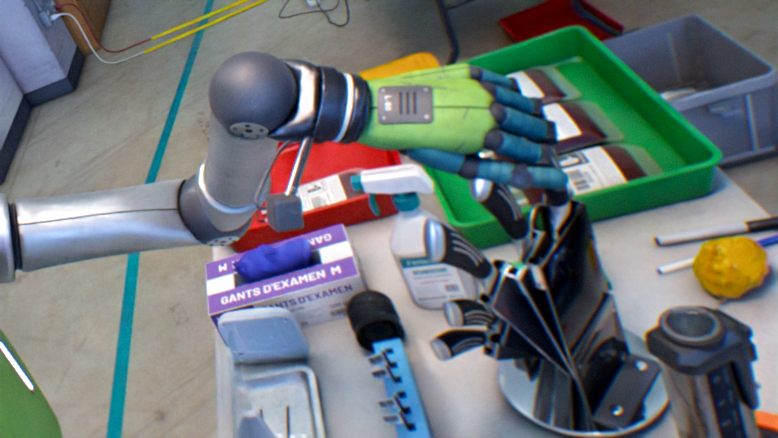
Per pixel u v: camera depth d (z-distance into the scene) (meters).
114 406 2.232
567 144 1.186
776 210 1.729
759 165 1.845
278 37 3.710
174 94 3.755
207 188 0.821
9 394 0.733
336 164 1.467
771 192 1.771
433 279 1.054
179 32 4.396
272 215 0.583
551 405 0.876
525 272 0.784
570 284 0.799
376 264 1.211
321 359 1.111
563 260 0.787
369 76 1.992
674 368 0.554
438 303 1.074
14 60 4.432
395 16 3.316
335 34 3.449
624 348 0.871
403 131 0.588
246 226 0.899
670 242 0.985
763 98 1.773
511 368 0.937
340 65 3.203
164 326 2.410
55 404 2.361
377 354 0.988
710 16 2.353
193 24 4.391
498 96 0.579
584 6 2.616
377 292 1.085
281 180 1.511
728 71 1.957
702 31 2.017
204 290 2.457
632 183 1.020
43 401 0.821
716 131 1.834
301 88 0.617
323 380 1.080
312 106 0.606
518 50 1.398
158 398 2.174
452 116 0.573
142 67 4.237
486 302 0.811
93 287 2.766
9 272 0.888
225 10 4.328
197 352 2.247
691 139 1.045
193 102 3.584
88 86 4.398
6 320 2.864
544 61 1.394
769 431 0.732
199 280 2.510
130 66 4.335
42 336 2.676
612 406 0.833
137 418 2.151
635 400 0.833
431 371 1.008
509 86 0.598
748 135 1.825
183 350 2.282
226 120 0.621
